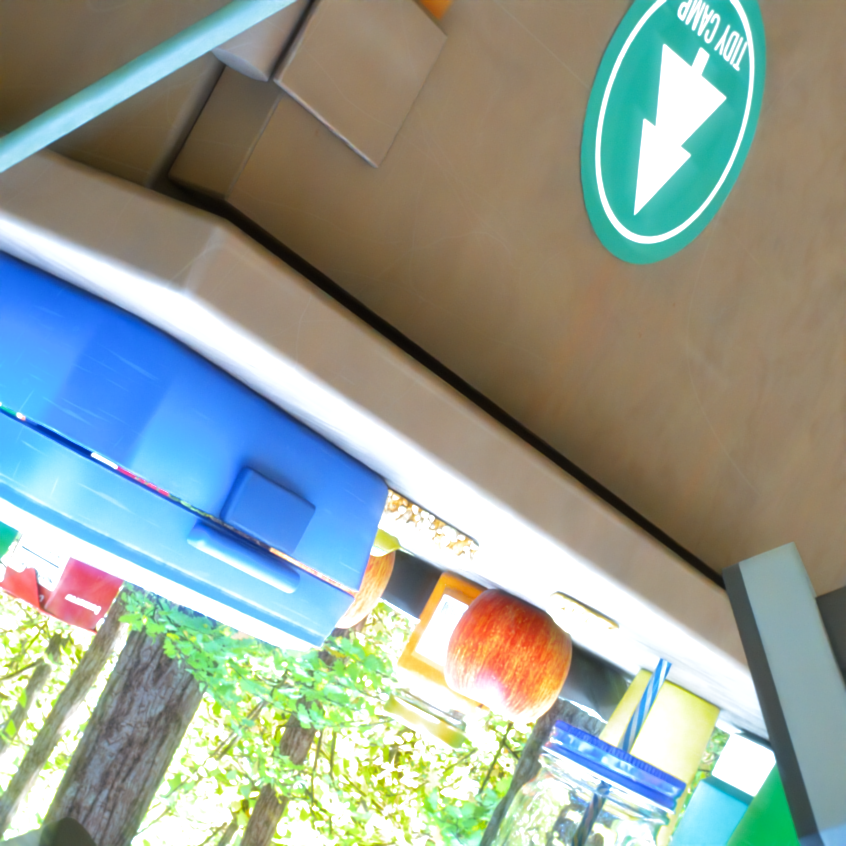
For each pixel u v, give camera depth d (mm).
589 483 720
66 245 517
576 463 693
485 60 583
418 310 598
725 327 739
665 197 678
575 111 625
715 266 719
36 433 591
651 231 679
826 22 721
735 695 988
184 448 624
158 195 506
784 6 696
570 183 635
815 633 157
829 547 870
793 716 150
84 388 594
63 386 594
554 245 640
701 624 748
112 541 612
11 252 616
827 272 785
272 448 669
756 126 709
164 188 539
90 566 920
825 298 791
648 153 662
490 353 633
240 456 653
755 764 1362
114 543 613
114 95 307
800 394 802
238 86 534
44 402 594
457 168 590
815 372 805
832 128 750
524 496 629
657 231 682
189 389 618
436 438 584
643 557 699
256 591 690
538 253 635
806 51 718
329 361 536
